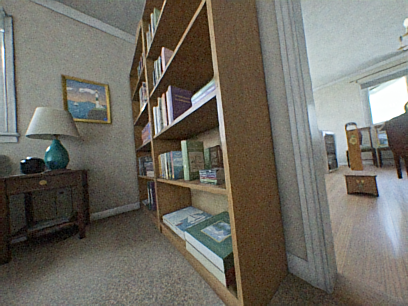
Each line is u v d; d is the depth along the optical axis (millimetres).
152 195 1325
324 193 549
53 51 1389
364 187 1388
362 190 1395
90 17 1571
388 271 547
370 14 1900
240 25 535
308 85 554
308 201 520
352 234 796
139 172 1749
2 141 1137
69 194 1363
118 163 1649
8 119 1171
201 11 500
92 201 1466
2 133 1123
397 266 565
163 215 1071
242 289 399
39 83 1308
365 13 1878
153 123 1091
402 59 2849
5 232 866
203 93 592
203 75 878
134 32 1810
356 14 1879
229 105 443
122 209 1620
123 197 1648
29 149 1231
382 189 1501
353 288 491
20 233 943
